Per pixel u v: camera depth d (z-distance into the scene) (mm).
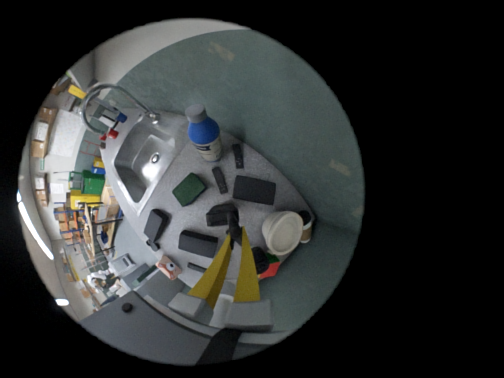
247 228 244
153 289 483
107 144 627
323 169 58
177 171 329
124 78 134
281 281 127
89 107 779
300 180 146
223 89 110
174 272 280
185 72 96
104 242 1757
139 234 393
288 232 142
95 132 186
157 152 577
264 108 93
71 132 753
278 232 155
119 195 461
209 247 244
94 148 1682
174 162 334
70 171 1134
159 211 337
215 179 276
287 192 200
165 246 339
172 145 528
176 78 123
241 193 223
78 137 1022
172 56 53
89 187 1848
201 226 294
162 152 564
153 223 313
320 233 96
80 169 1558
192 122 130
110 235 1800
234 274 241
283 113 70
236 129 222
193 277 294
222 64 52
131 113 512
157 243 351
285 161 160
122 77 126
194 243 260
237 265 243
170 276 254
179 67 84
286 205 200
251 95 87
